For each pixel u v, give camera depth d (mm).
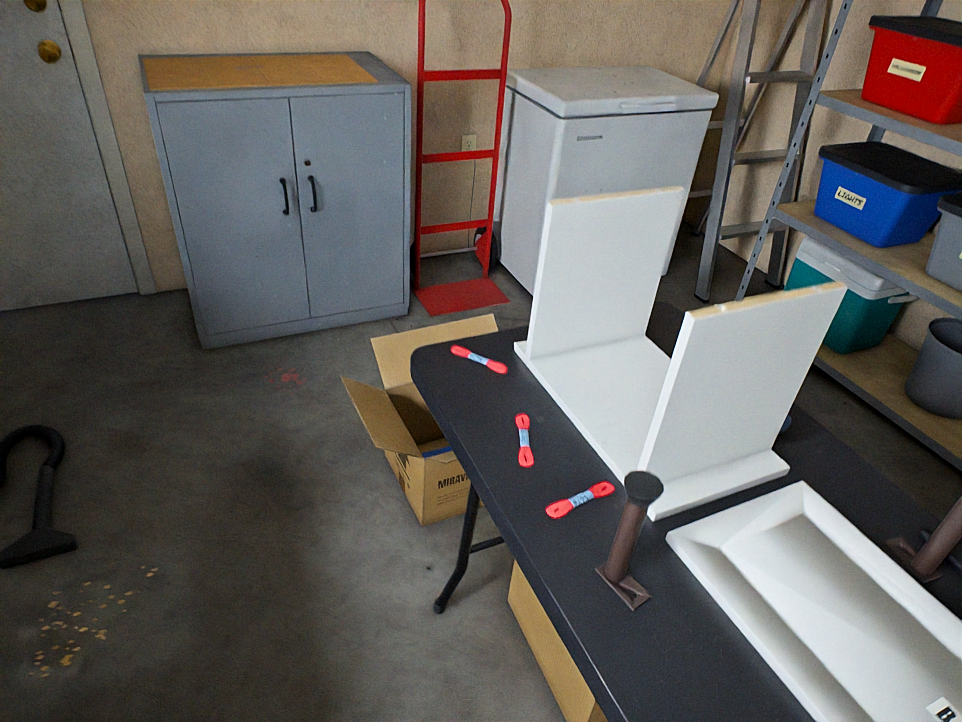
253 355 2367
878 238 2276
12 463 1875
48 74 2101
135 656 1452
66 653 1447
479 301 2776
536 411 1092
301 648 1495
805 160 2878
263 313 2378
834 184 2376
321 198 2218
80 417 2046
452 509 1812
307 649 1495
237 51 2285
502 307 2762
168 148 1933
